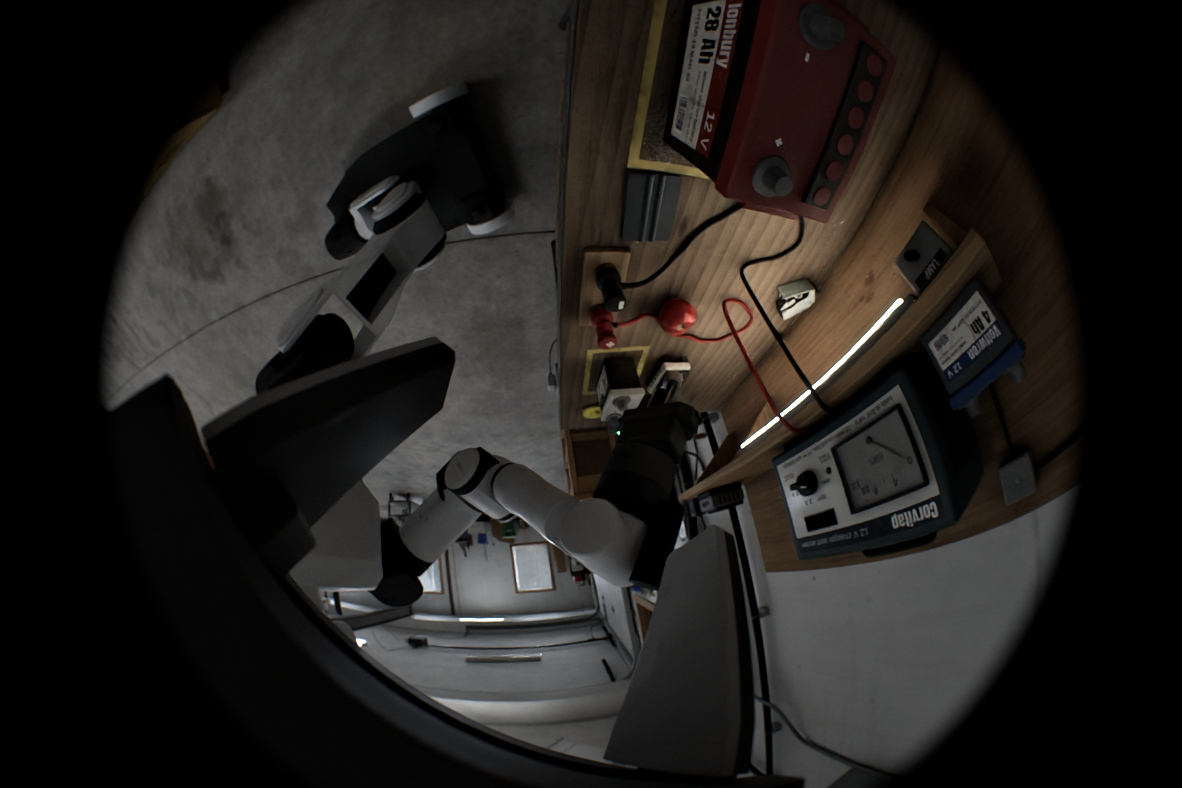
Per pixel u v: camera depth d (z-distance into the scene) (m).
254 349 1.213
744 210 0.350
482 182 0.821
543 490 0.376
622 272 0.417
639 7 0.116
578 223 0.351
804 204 0.186
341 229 0.666
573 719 1.628
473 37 0.442
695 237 0.383
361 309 0.474
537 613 7.174
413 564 0.403
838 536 0.298
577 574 6.617
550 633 4.963
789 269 0.458
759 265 0.447
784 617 0.612
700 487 0.691
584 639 4.356
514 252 1.311
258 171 0.453
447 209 0.891
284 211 0.684
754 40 0.080
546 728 1.497
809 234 0.385
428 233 0.549
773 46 0.074
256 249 0.731
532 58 0.566
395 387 0.051
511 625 5.056
